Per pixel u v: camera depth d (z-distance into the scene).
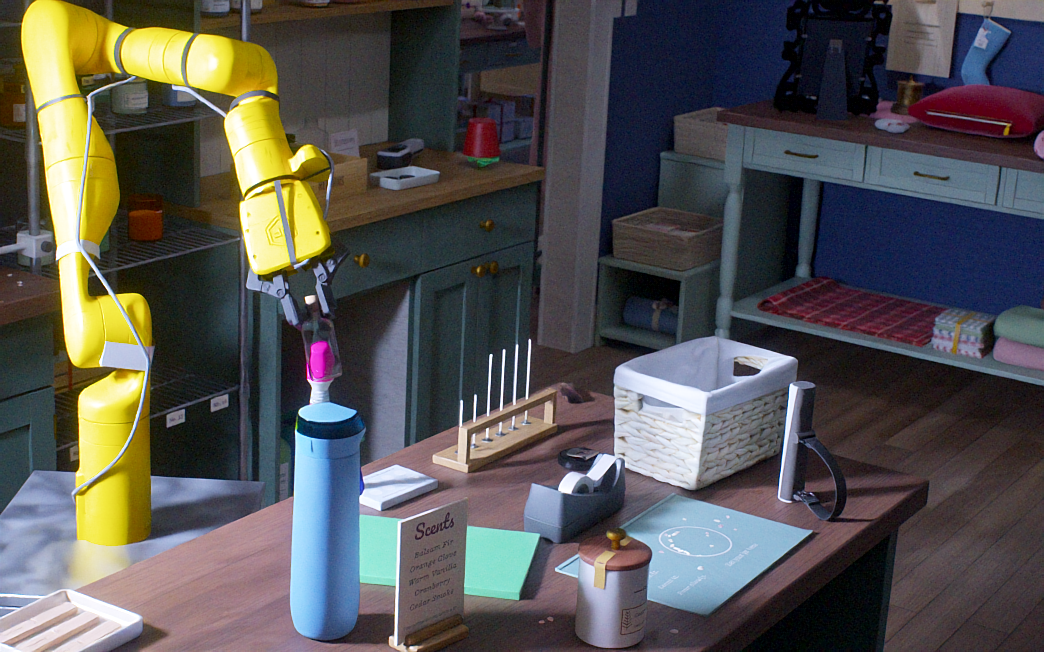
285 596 1.915
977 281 5.990
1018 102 5.369
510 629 1.865
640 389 2.285
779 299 5.816
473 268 4.381
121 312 2.186
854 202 6.192
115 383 2.236
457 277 4.338
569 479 2.134
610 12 5.668
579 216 5.790
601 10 5.621
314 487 1.760
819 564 2.077
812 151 5.488
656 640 1.857
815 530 2.172
